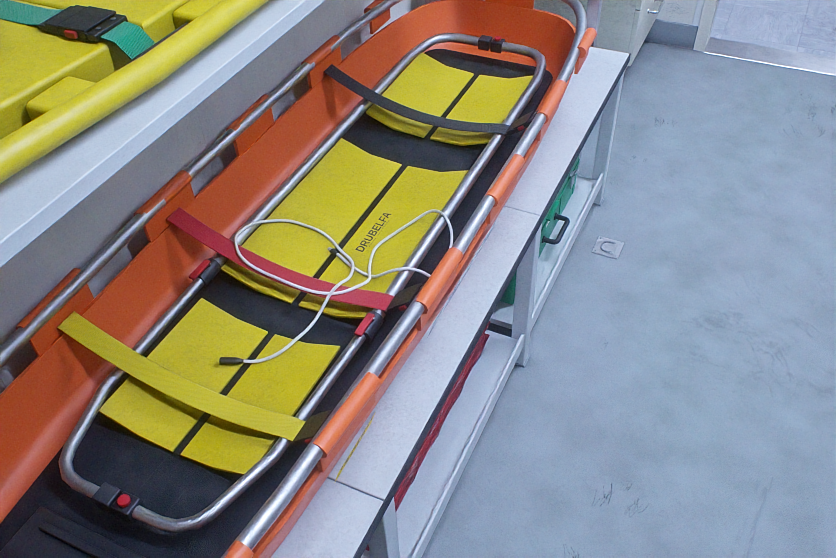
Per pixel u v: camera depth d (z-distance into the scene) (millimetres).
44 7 911
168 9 903
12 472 1223
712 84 3033
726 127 2819
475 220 1379
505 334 2138
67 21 853
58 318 1293
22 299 1322
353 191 1703
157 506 1180
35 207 712
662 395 1974
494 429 1916
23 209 711
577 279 2283
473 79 2050
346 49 2102
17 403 1237
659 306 2195
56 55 825
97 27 842
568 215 2338
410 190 1699
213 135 1675
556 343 2109
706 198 2533
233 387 1329
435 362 1404
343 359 1306
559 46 2084
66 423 1300
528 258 1791
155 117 815
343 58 2100
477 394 1871
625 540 1699
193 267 1552
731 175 2616
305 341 1409
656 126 2838
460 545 1702
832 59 3131
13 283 1295
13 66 811
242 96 1732
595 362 2058
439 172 1739
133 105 834
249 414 1245
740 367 2030
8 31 869
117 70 827
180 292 1515
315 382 1293
